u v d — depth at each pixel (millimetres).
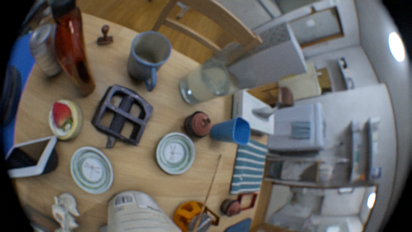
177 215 278
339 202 1677
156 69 237
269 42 1113
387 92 537
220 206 368
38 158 60
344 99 1319
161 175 278
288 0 1177
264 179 1766
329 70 1825
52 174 108
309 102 1877
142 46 245
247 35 482
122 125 221
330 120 1487
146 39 226
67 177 135
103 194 183
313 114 1315
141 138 263
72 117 137
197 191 329
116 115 213
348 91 1262
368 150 791
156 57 283
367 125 881
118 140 230
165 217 181
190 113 350
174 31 1145
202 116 307
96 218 151
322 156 1448
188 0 343
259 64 1300
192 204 285
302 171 1639
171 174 293
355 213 1050
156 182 267
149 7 969
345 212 1353
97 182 176
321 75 1949
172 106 320
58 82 141
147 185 252
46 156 76
